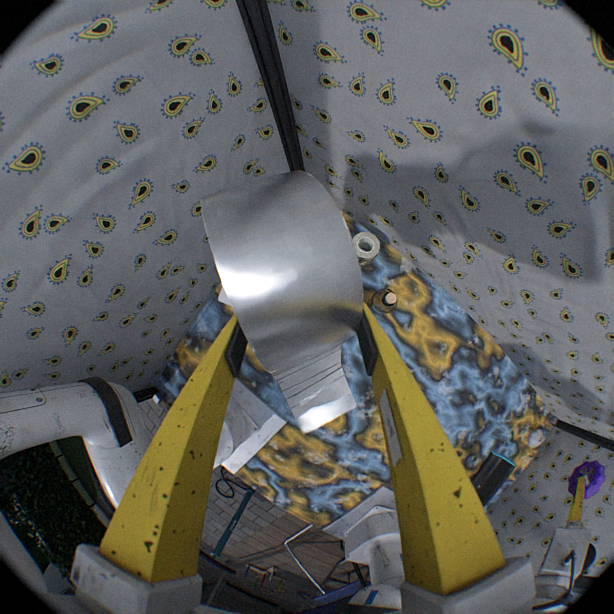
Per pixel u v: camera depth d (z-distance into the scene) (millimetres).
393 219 311
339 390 146
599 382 117
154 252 230
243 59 122
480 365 353
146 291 257
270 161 291
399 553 212
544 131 55
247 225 63
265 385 398
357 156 235
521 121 65
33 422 55
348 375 383
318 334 81
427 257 329
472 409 346
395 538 251
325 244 67
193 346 421
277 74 154
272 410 379
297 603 869
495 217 158
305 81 156
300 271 66
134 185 149
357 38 82
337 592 530
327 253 68
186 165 185
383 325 385
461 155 133
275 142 266
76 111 53
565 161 57
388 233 359
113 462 120
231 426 320
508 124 75
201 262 330
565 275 119
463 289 316
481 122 92
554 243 113
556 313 159
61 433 78
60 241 107
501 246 179
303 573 942
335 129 211
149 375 381
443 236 253
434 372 365
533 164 83
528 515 179
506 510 246
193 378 60
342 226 68
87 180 102
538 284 163
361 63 106
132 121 100
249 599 840
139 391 370
